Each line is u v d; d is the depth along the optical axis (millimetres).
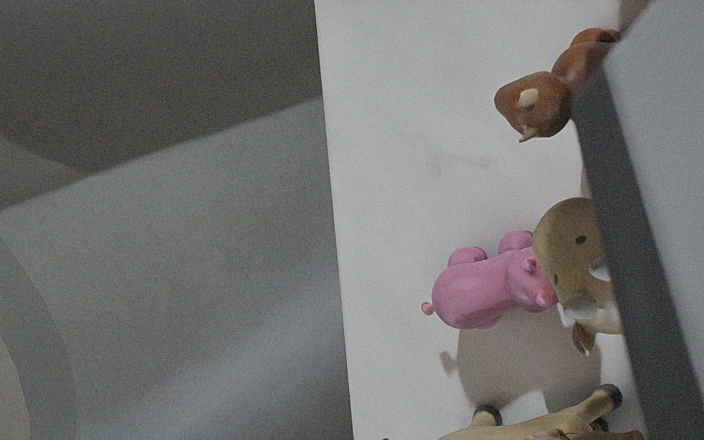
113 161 797
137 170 807
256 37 968
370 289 561
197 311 799
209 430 916
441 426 563
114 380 734
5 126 748
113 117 818
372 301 562
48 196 744
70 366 703
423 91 532
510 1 510
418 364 560
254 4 974
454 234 541
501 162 526
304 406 1041
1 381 1654
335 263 944
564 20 504
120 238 765
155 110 850
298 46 1005
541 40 509
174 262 790
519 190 526
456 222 539
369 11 533
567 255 439
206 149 863
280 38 992
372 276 559
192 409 847
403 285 555
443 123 532
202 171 848
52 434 693
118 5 839
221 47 931
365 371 571
